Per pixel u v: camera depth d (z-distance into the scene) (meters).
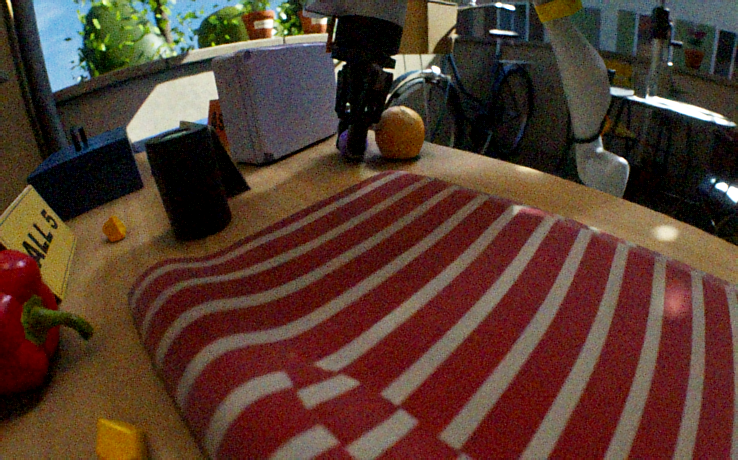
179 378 0.121
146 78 0.967
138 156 0.565
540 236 0.214
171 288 0.164
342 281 0.192
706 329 0.124
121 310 0.186
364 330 0.159
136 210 0.327
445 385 0.129
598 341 0.136
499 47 1.801
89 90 0.826
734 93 1.180
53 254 0.217
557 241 0.207
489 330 0.152
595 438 0.097
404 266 0.200
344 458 0.091
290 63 0.377
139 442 0.101
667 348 0.123
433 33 1.174
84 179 0.331
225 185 0.358
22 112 0.578
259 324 0.155
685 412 0.093
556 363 0.130
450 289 0.179
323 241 0.230
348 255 0.214
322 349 0.148
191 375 0.119
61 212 0.322
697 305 0.139
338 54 0.321
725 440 0.075
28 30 0.532
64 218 0.328
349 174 0.351
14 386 0.108
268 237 0.238
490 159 0.371
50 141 0.716
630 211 0.251
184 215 0.244
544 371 0.128
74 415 0.117
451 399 0.123
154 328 0.147
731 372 0.099
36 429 0.106
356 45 0.315
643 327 0.137
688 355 0.115
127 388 0.135
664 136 1.701
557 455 0.095
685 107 0.895
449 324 0.158
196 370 0.119
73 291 0.205
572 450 0.096
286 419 0.100
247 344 0.135
